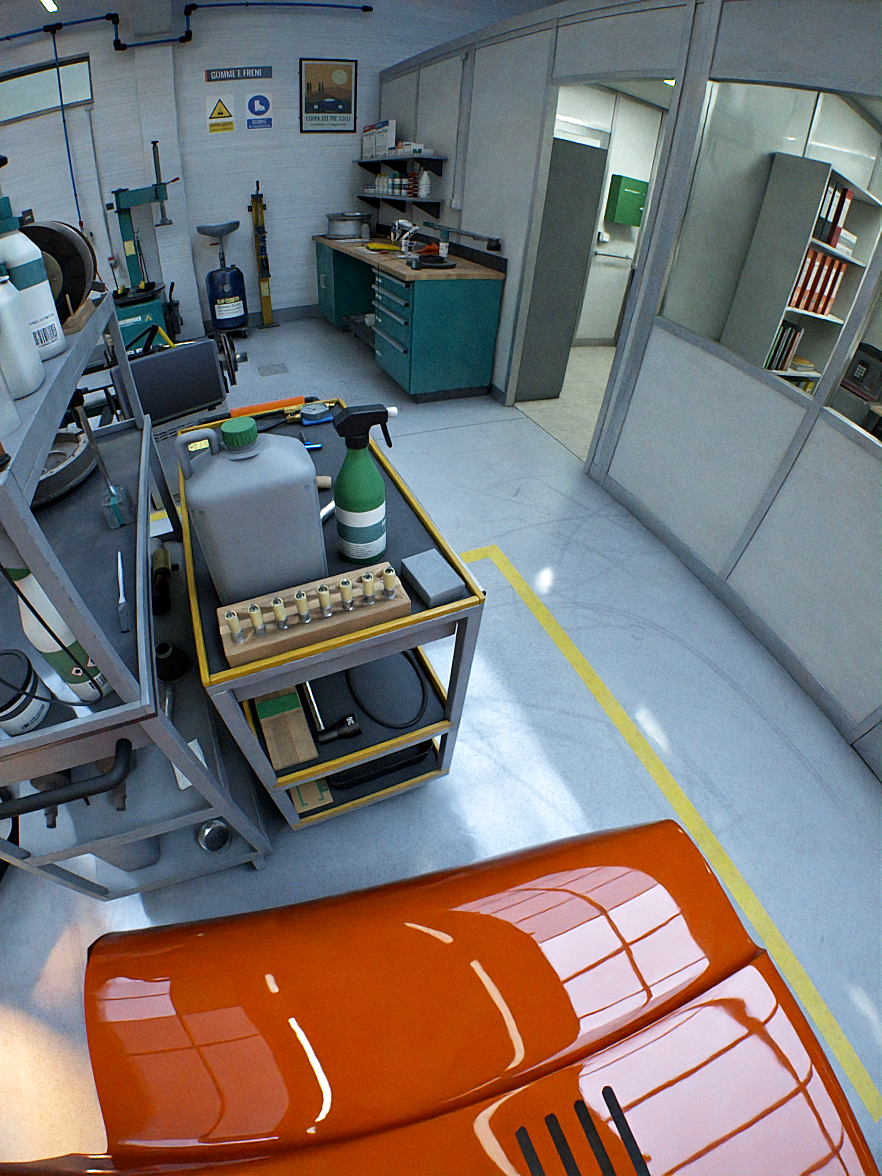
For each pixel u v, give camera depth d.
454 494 2.493
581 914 0.748
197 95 2.657
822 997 0.951
